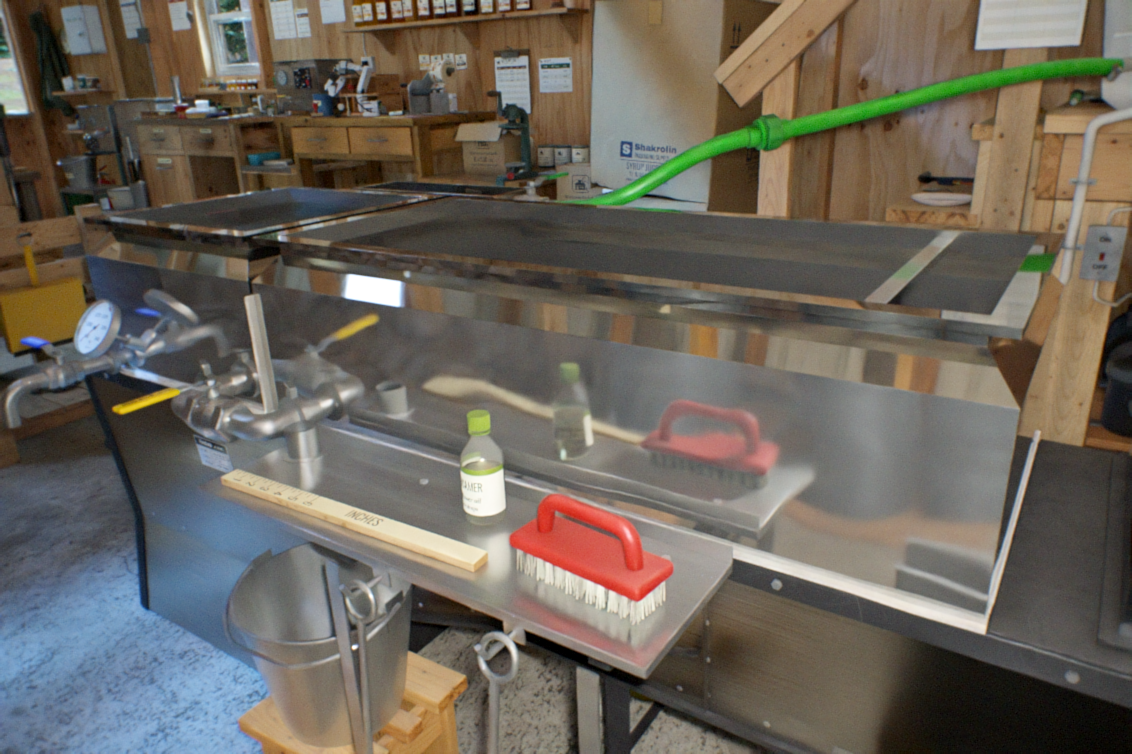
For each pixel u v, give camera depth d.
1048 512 0.899
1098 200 1.730
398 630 1.053
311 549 1.177
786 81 2.226
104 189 5.811
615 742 1.081
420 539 0.852
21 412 2.568
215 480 1.022
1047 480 0.968
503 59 4.204
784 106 2.249
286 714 1.055
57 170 6.853
